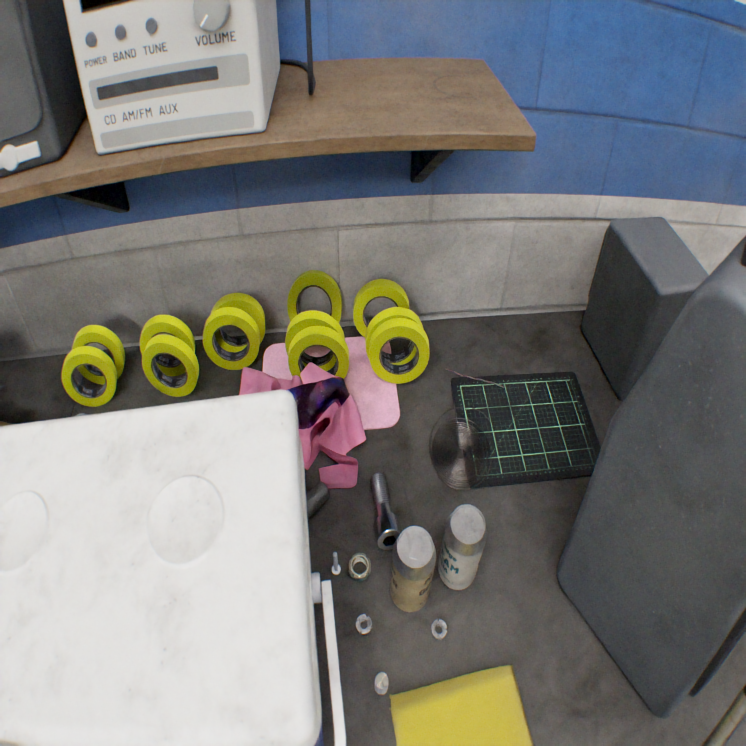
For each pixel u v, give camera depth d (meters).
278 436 0.505
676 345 0.448
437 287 1.120
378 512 0.822
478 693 0.654
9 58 0.508
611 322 0.993
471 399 1.003
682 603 0.522
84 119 0.708
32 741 0.319
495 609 0.751
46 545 0.421
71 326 1.067
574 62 0.833
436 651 0.714
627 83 0.858
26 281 0.977
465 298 1.146
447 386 1.028
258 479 0.475
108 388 0.973
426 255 1.067
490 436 0.948
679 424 0.470
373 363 0.995
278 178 0.929
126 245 0.968
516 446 0.933
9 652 0.354
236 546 0.433
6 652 0.354
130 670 0.360
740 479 0.413
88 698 0.342
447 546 0.714
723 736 0.416
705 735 0.594
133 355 1.081
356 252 1.046
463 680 0.671
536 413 0.980
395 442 0.946
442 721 0.633
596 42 0.810
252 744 0.340
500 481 0.888
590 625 0.705
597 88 0.864
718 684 0.638
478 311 1.173
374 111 0.665
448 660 0.705
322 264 1.055
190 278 1.037
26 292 0.994
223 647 0.378
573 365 1.063
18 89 0.535
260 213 0.968
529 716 0.648
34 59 0.529
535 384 1.026
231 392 1.017
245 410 0.525
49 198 0.876
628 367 0.947
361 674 0.695
